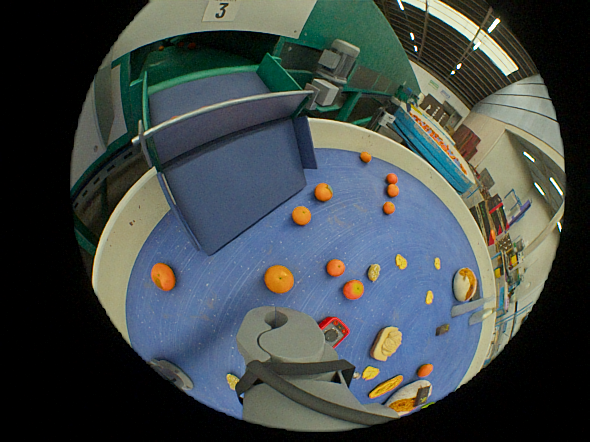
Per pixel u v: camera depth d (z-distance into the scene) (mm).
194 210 270
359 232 544
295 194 544
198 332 175
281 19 329
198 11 127
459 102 14419
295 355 55
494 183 6458
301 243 445
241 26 268
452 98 14883
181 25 127
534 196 3311
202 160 277
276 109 366
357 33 617
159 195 285
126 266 140
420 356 247
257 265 359
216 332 200
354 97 1323
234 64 418
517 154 4737
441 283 512
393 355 260
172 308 178
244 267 342
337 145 805
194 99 288
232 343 197
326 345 81
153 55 383
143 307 116
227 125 285
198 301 231
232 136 326
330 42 576
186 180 252
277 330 84
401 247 568
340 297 376
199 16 144
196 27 169
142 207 229
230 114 261
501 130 5582
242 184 363
